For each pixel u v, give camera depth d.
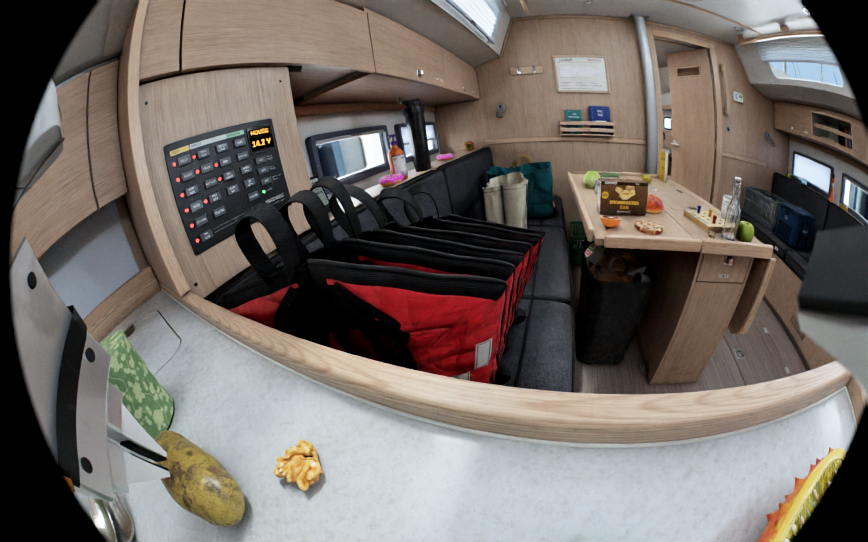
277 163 0.484
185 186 0.297
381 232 0.270
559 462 0.102
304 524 0.078
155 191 0.244
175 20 0.141
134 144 0.174
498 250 0.309
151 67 0.150
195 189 0.314
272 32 0.357
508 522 0.080
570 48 1.485
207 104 0.298
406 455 0.119
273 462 0.110
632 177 1.390
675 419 0.085
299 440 0.116
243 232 0.175
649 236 0.639
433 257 0.257
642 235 0.690
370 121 1.356
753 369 0.707
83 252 0.203
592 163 1.889
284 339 0.186
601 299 0.935
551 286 0.993
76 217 0.136
